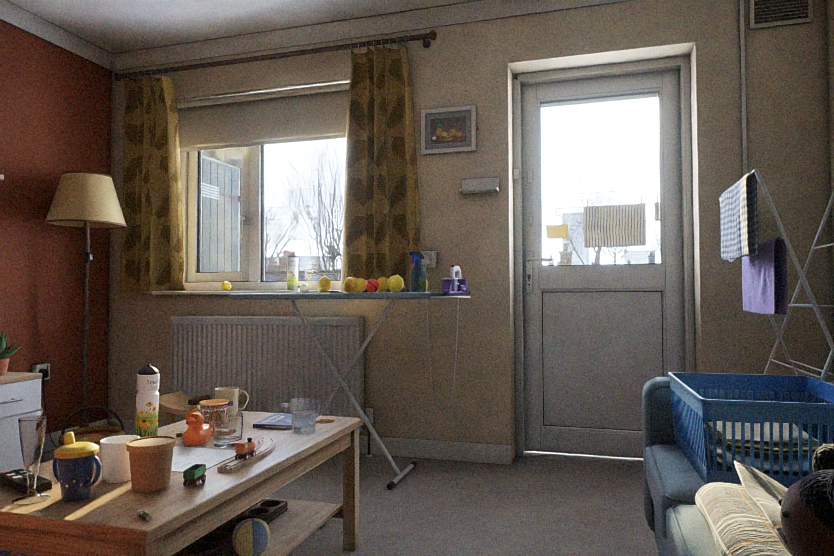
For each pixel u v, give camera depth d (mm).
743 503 1037
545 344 3298
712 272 2839
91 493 1292
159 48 3694
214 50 3640
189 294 3615
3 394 2700
